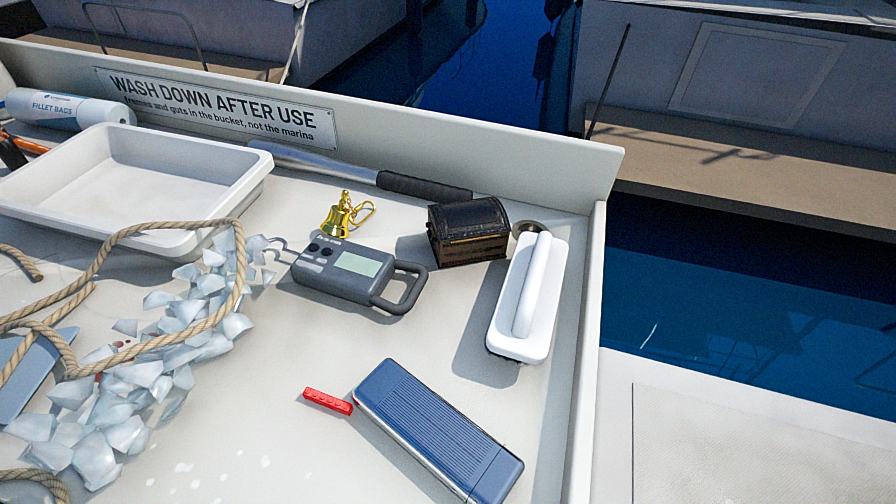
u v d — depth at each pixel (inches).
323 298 18.54
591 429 13.56
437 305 18.55
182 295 18.29
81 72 26.96
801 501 23.27
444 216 19.44
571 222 22.96
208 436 14.14
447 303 18.66
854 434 26.26
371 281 17.83
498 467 12.94
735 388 28.31
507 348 15.28
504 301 16.79
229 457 13.70
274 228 21.58
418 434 13.56
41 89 29.25
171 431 14.19
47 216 18.37
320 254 18.81
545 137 20.89
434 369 16.34
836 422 26.81
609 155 20.47
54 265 19.15
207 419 14.55
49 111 25.64
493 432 14.71
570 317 18.41
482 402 15.48
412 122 22.43
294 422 14.63
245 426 14.45
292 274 18.47
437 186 22.87
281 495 13.00
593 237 20.18
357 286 17.63
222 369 15.92
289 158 24.27
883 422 26.96
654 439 25.53
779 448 25.38
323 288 18.33
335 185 24.38
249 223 21.77
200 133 27.66
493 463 13.02
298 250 20.55
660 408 26.97
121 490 12.83
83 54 25.96
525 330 15.41
